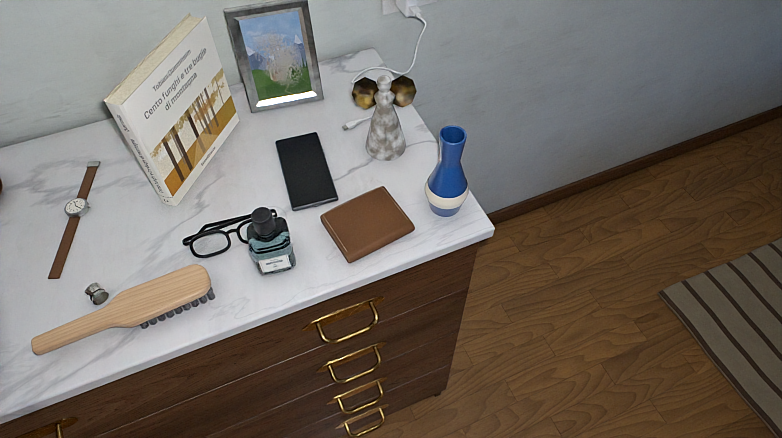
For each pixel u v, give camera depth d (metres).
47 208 0.820
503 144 1.512
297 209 0.809
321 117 0.937
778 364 1.531
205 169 0.865
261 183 0.847
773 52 1.748
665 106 1.725
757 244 1.782
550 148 1.631
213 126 0.861
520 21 1.182
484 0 1.097
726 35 1.559
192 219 0.806
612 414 1.456
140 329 0.699
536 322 1.619
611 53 1.401
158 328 0.700
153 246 0.777
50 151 0.891
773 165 1.991
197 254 0.755
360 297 0.814
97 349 0.683
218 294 0.730
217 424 0.956
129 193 0.836
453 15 1.093
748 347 1.563
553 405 1.471
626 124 1.709
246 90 0.910
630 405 1.470
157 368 0.728
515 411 1.462
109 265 0.758
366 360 1.017
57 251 0.770
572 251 1.770
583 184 1.879
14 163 0.876
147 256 0.767
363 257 0.764
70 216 0.805
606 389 1.496
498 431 1.431
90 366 0.670
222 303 0.721
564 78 1.400
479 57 1.214
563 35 1.273
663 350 1.564
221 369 0.805
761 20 1.576
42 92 0.867
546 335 1.593
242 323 0.705
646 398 1.481
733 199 1.897
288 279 0.743
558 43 1.288
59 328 0.664
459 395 1.489
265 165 0.870
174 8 0.853
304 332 0.825
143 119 0.700
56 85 0.868
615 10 1.282
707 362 1.541
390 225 0.775
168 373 0.750
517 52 1.253
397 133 0.849
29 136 0.915
